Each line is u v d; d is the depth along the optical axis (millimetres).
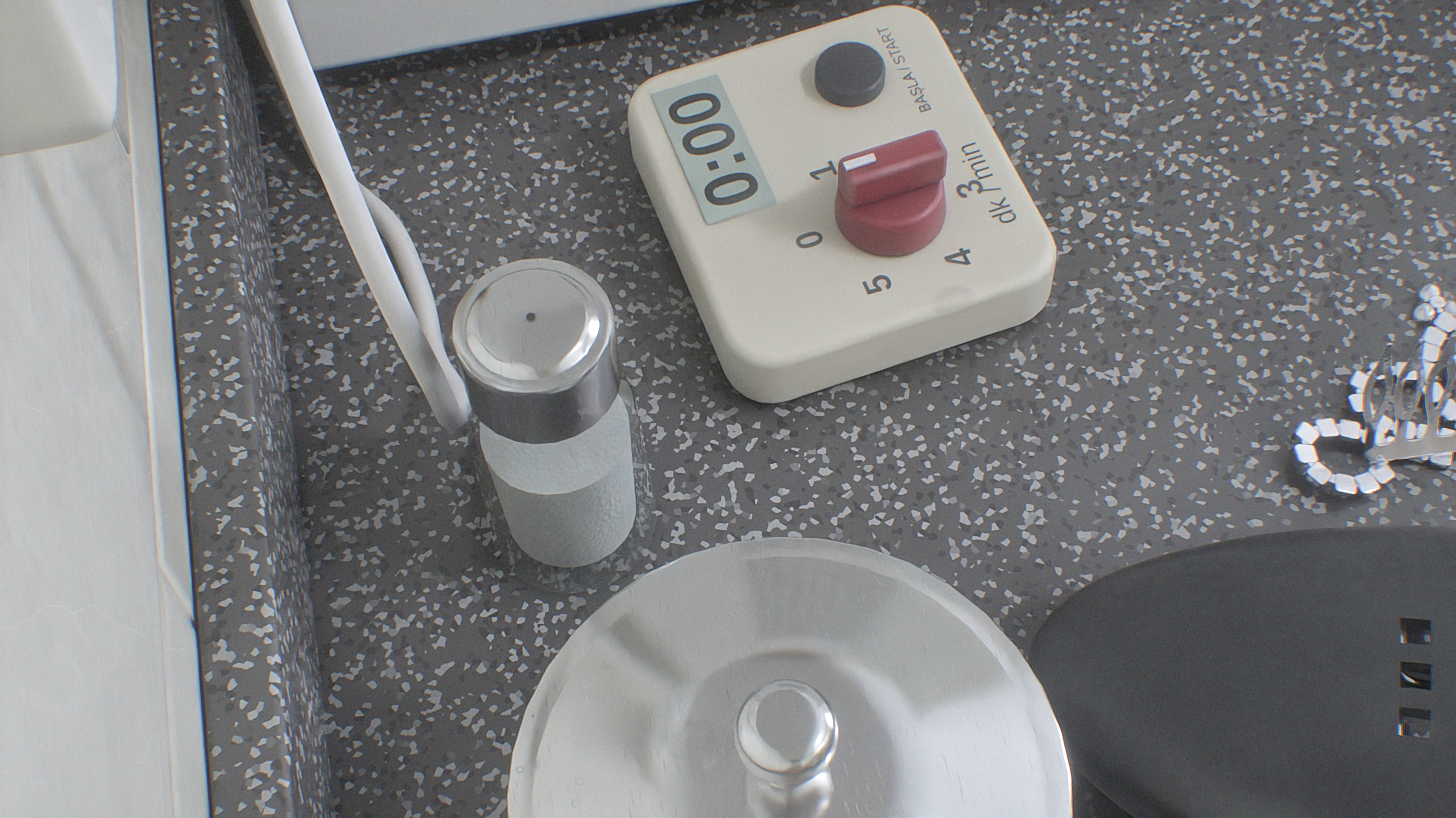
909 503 468
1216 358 484
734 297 474
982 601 454
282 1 339
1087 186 513
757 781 352
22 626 288
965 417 479
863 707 360
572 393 395
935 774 354
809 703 338
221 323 443
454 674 451
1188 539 459
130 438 381
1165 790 399
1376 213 504
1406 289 492
